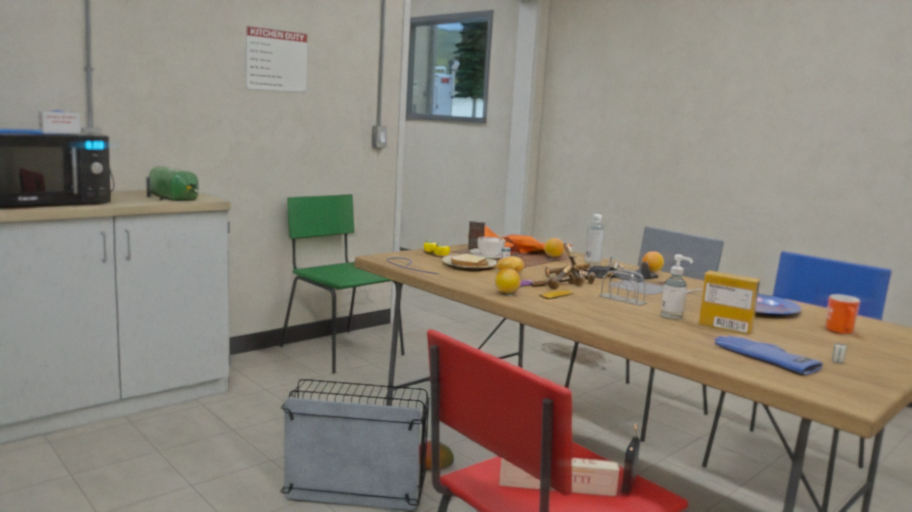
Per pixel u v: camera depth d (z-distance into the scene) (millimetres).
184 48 3176
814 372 1622
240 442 2687
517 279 2163
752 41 3835
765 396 1524
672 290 2002
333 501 2296
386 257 2644
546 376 3589
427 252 2786
